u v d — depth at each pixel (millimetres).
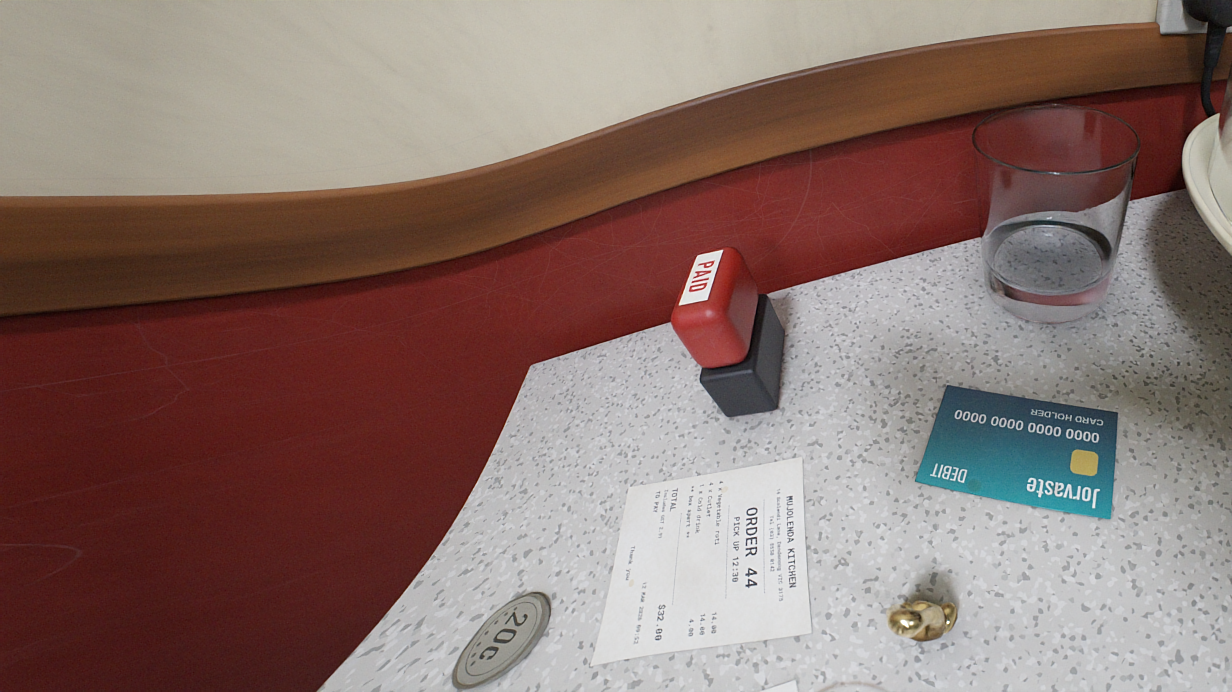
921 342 260
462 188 198
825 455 214
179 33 159
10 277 190
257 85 168
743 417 232
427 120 183
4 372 218
